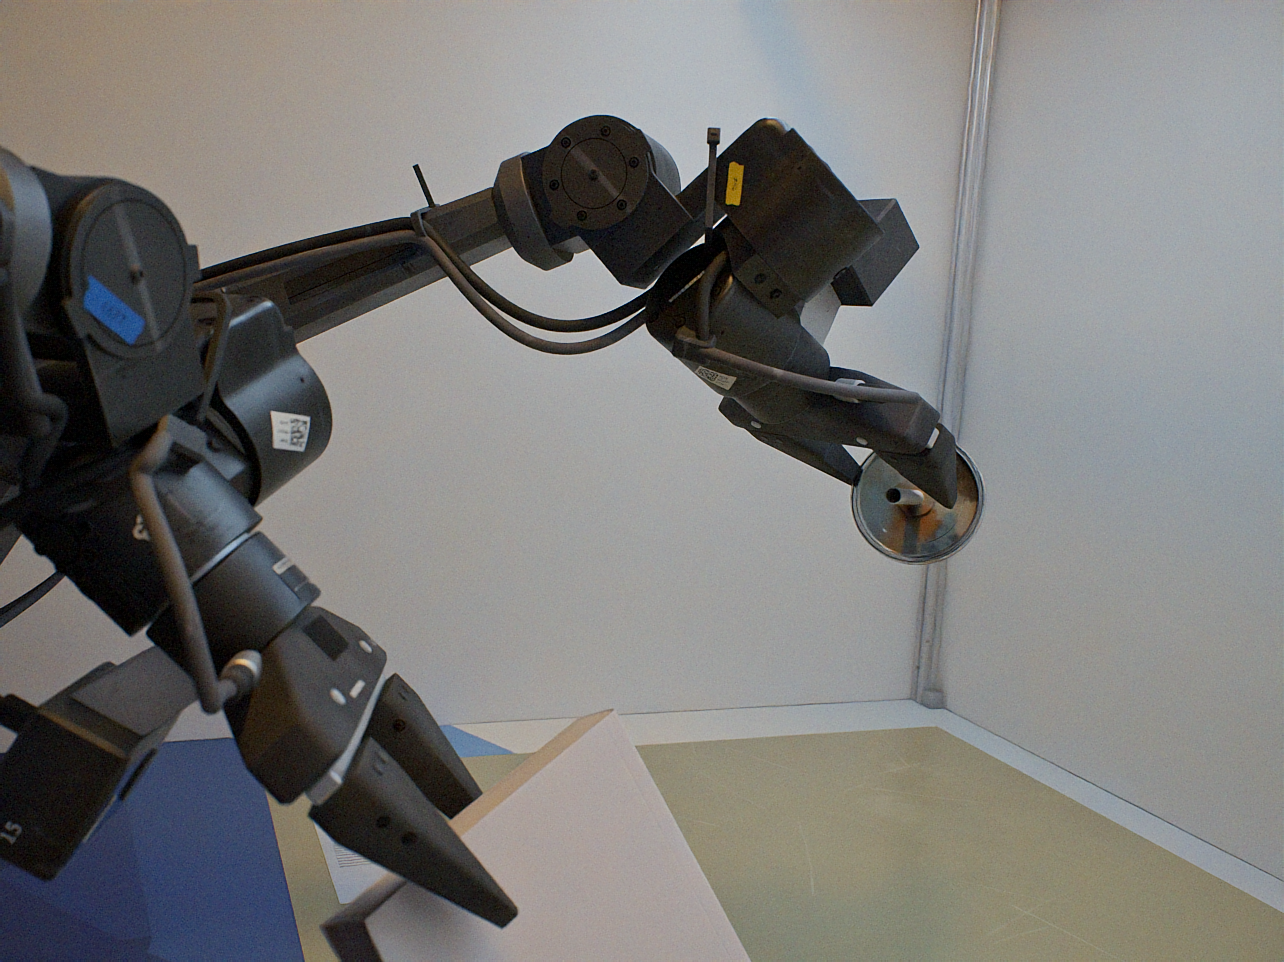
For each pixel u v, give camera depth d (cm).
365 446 116.4
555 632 125.8
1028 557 127.2
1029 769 121.2
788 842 99.2
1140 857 101.3
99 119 105.0
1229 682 103.8
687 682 132.1
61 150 104.2
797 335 58.3
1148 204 113.1
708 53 123.9
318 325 63.0
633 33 120.8
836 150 130.5
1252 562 101.8
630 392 125.5
